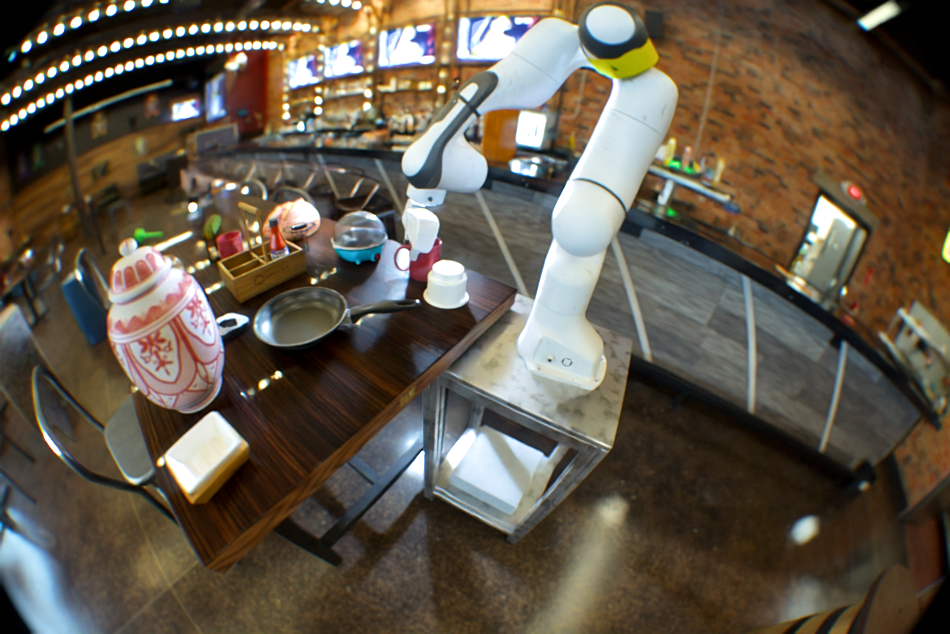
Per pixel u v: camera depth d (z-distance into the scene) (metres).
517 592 0.879
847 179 1.614
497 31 3.092
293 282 0.721
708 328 1.527
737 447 1.448
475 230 2.122
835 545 0.665
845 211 1.837
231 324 0.520
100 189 4.700
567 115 3.699
